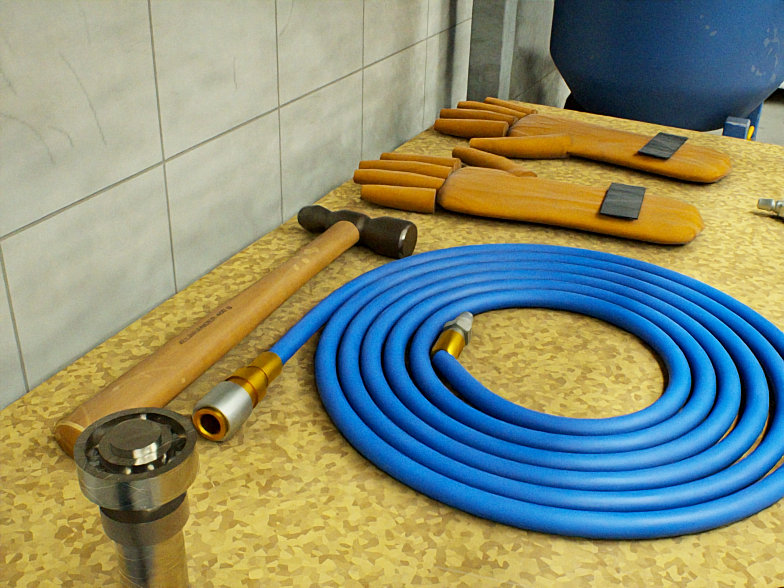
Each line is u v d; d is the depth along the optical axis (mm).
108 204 599
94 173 580
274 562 416
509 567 418
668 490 449
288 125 780
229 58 681
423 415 503
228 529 434
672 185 849
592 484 455
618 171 877
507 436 488
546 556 424
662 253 718
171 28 614
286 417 514
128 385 498
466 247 688
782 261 712
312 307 626
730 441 485
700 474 467
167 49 615
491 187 773
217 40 662
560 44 1224
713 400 527
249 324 576
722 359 558
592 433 494
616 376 561
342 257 695
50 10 516
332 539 430
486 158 840
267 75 732
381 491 461
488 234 740
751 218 786
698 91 1131
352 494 459
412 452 473
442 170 803
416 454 471
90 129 568
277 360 535
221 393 487
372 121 925
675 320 605
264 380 522
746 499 445
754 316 608
